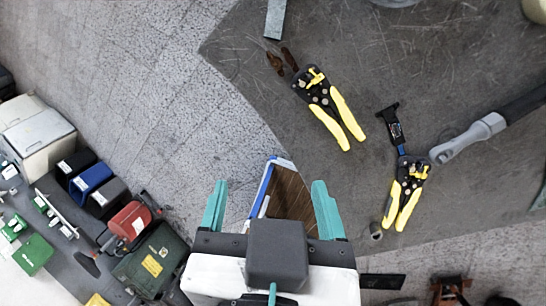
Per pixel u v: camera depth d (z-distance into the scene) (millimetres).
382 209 253
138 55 952
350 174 279
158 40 797
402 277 679
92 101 1540
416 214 178
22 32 1017
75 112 1796
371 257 877
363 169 246
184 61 857
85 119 1807
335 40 115
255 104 328
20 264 1820
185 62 860
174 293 2857
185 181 1705
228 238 117
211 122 1120
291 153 358
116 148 1912
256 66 257
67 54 1156
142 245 2170
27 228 2053
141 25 736
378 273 877
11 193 1970
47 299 2014
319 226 115
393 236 255
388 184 212
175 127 1320
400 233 234
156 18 660
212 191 1594
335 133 238
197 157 1423
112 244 2560
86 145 2181
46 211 2209
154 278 2151
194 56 798
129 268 2032
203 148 1325
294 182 927
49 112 1844
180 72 936
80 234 2376
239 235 115
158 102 1217
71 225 2340
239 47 241
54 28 917
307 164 347
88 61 1155
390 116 130
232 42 239
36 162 1885
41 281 2024
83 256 1720
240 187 1378
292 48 181
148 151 1688
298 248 72
